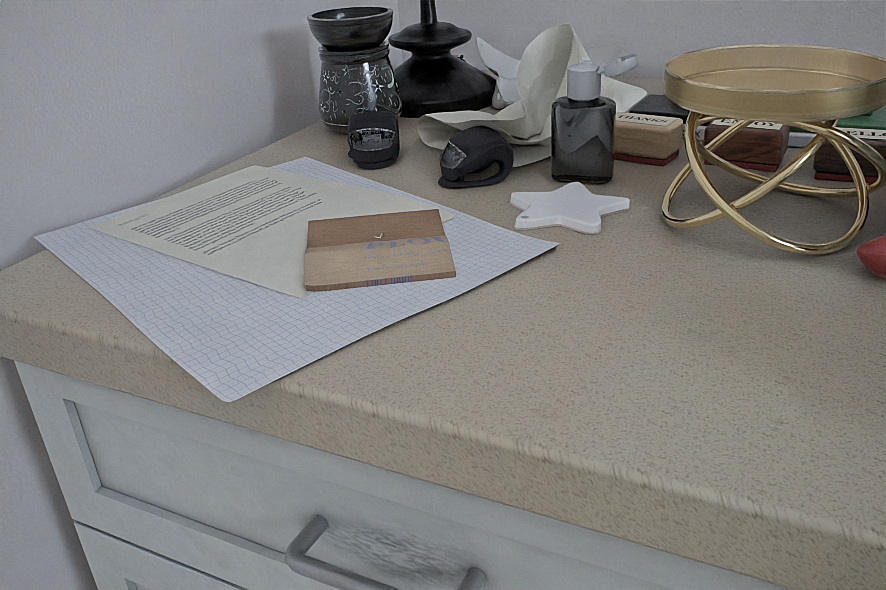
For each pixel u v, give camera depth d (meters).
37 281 0.470
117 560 0.565
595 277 0.431
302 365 0.366
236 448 0.438
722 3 0.787
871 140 0.518
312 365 0.369
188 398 0.394
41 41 0.545
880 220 0.475
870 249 0.399
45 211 0.569
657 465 0.293
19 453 0.582
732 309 0.392
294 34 0.784
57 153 0.570
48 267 0.488
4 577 0.587
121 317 0.423
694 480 0.285
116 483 0.529
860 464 0.287
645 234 0.478
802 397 0.324
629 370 0.349
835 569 0.268
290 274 0.454
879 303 0.388
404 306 0.412
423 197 0.556
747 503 0.274
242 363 0.373
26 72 0.539
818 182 0.536
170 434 0.473
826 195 0.504
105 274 0.472
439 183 0.577
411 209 0.533
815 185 0.532
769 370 0.343
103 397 0.477
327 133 0.716
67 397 0.496
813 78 0.474
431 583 0.423
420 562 0.419
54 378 0.493
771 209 0.500
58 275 0.476
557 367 0.355
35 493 0.599
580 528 0.348
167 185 0.668
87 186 0.597
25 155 0.548
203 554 0.506
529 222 0.493
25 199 0.553
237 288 0.444
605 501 0.301
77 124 0.581
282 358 0.375
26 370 0.504
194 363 0.376
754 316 0.384
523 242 0.475
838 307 0.387
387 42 0.696
